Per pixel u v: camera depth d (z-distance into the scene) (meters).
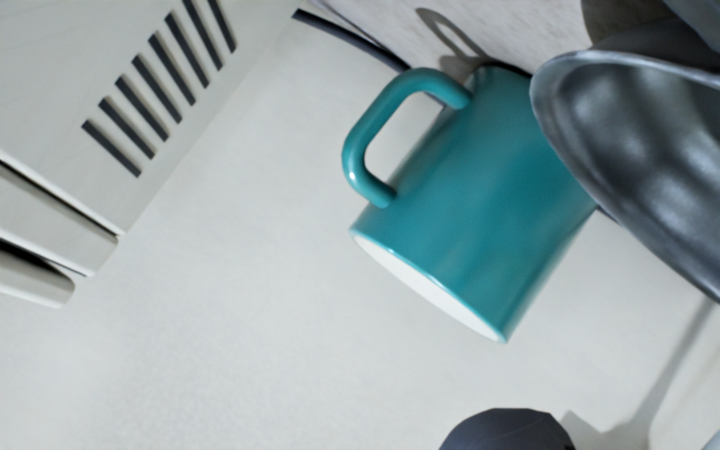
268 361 0.601
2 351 0.603
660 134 0.419
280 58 0.623
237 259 0.608
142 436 0.596
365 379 0.599
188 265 0.608
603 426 0.594
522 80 0.497
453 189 0.487
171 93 0.469
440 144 0.500
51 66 0.358
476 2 0.465
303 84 0.620
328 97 0.619
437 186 0.490
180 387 0.600
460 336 0.601
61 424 0.598
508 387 0.597
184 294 0.606
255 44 0.527
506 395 0.597
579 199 0.499
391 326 0.602
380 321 0.603
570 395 0.596
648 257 0.605
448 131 0.502
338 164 0.614
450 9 0.493
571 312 0.602
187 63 0.464
